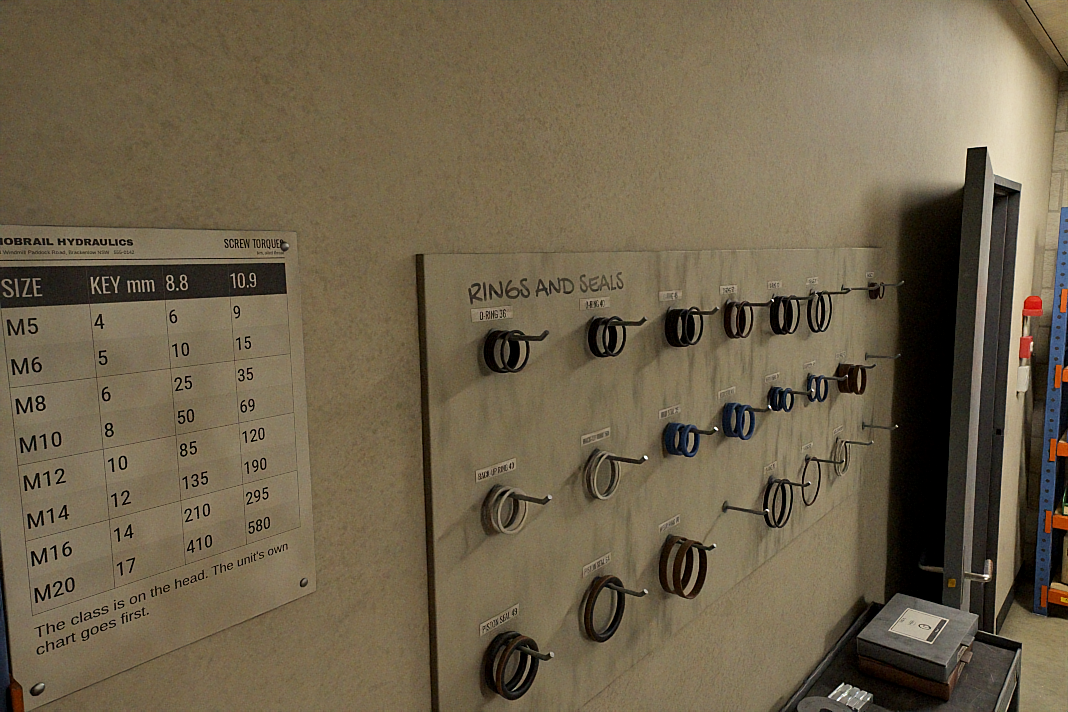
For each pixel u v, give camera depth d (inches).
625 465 38.46
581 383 34.99
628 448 38.57
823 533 64.23
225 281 21.62
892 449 79.33
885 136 69.60
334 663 25.75
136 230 19.71
